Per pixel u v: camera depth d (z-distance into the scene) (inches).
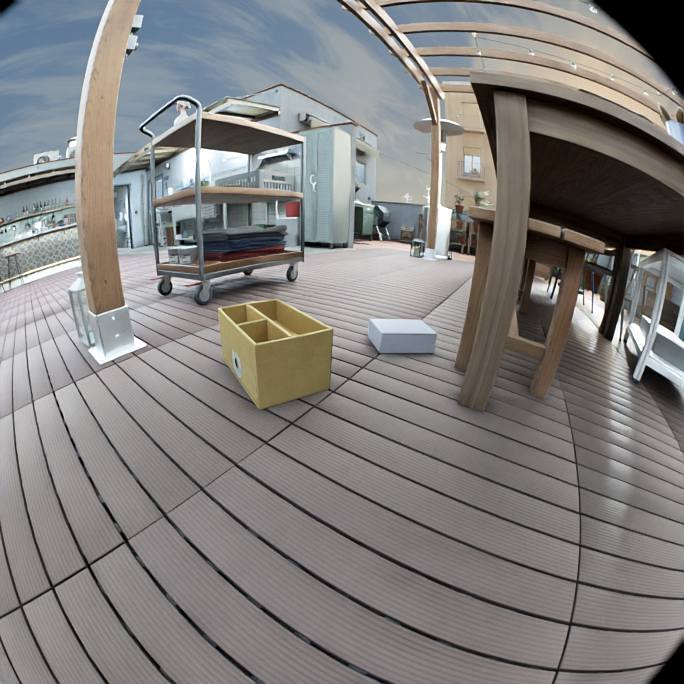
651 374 30.31
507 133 13.08
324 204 143.01
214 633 8.88
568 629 5.95
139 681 5.73
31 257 146.80
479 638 7.67
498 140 13.85
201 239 45.42
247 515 15.16
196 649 7.99
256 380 22.99
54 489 14.56
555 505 13.71
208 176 210.05
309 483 17.44
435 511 15.06
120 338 33.29
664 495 9.32
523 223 15.71
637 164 6.59
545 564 10.10
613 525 10.31
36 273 154.84
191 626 9.01
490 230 22.94
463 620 8.79
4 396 23.31
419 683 6.38
